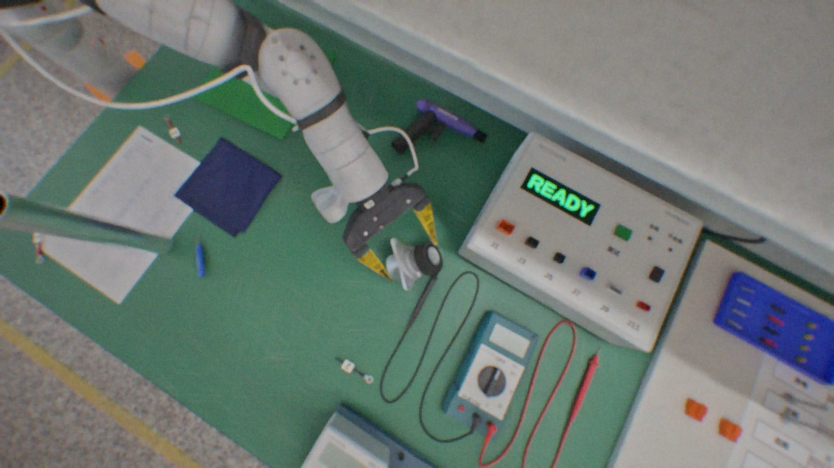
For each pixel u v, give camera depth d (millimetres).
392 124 650
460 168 630
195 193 612
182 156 632
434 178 625
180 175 623
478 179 626
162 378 546
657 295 482
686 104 191
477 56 197
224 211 604
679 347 547
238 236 599
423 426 528
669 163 183
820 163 183
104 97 721
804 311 558
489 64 196
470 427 495
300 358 554
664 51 199
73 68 613
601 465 522
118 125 645
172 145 637
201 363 551
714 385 535
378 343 560
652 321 474
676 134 187
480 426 495
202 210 606
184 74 671
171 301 573
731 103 191
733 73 196
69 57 591
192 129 645
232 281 581
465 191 620
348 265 589
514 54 197
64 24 560
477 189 621
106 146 636
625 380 550
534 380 549
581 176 521
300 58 313
